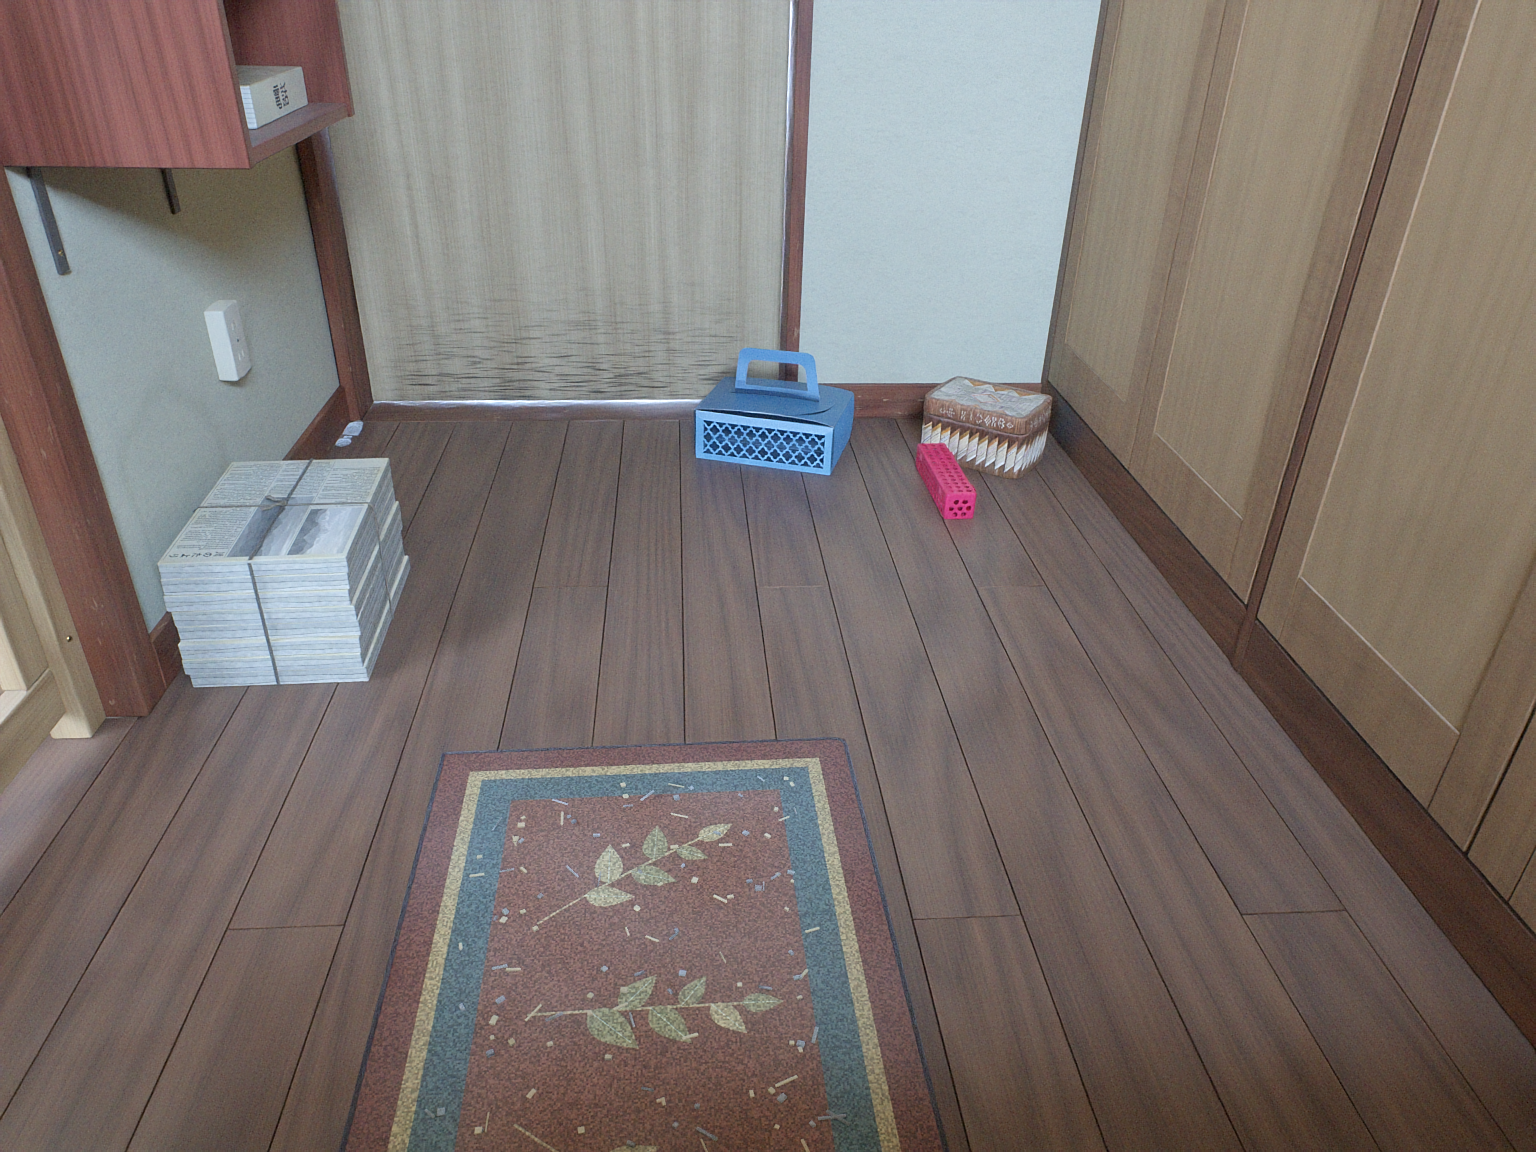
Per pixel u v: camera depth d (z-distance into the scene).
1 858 1.041
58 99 0.972
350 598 1.250
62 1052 0.862
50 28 0.944
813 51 1.766
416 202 1.906
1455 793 0.978
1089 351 1.841
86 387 1.137
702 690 1.304
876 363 2.040
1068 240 1.920
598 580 1.525
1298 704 1.229
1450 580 0.986
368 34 1.771
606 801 1.122
